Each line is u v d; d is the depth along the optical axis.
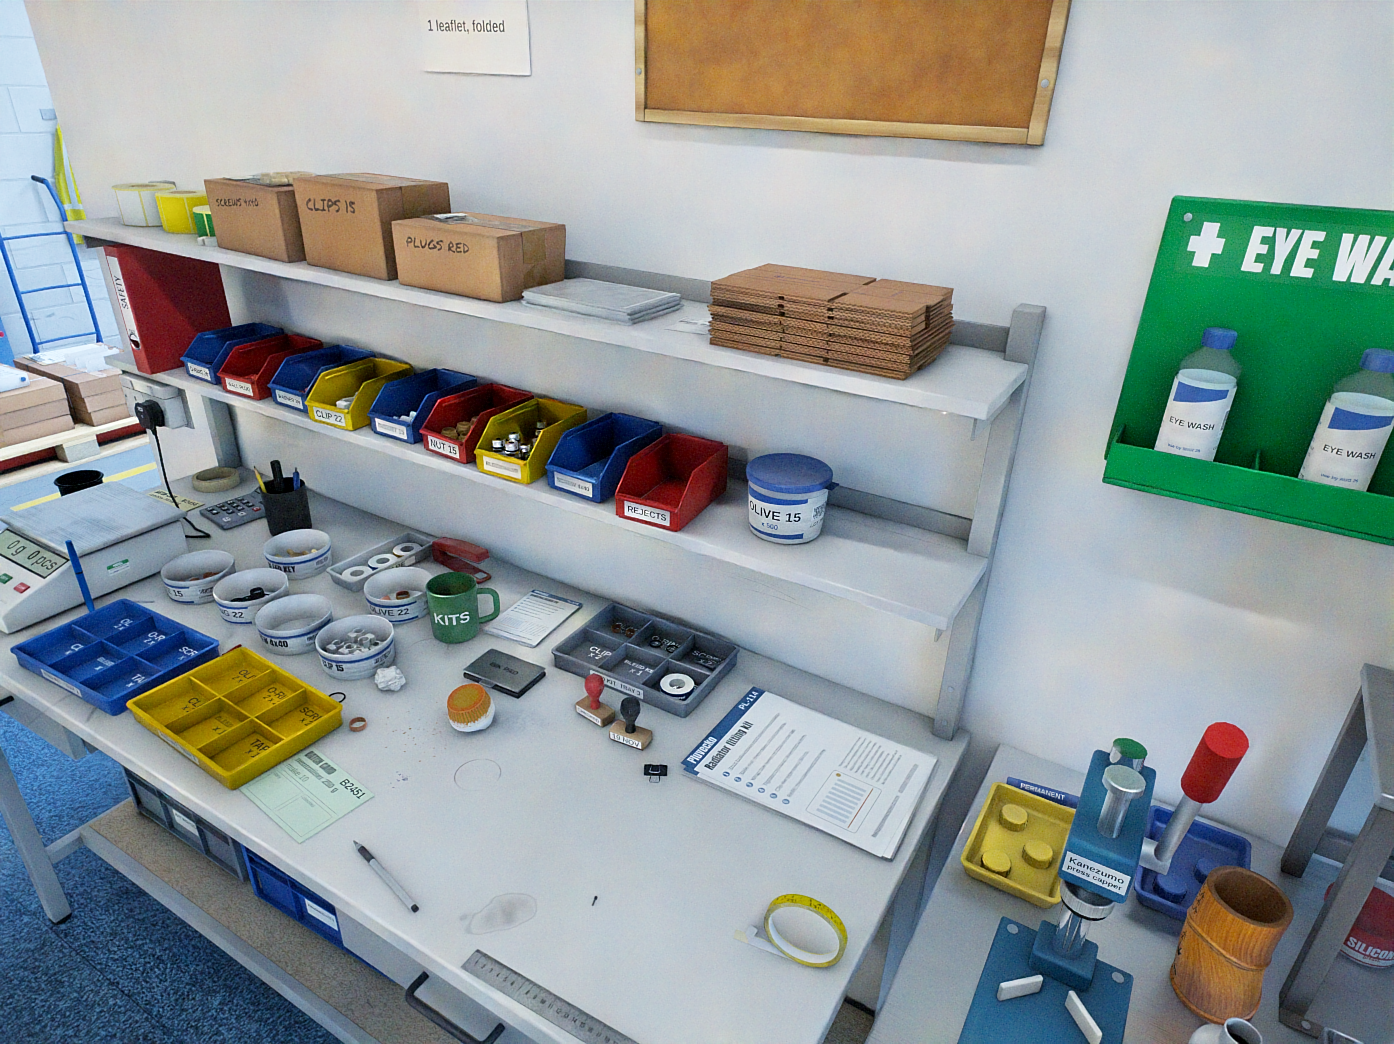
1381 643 0.994
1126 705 1.177
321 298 1.720
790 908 1.025
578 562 1.627
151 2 1.647
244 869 1.852
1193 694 1.125
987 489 1.115
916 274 1.104
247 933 1.765
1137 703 1.168
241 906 1.820
